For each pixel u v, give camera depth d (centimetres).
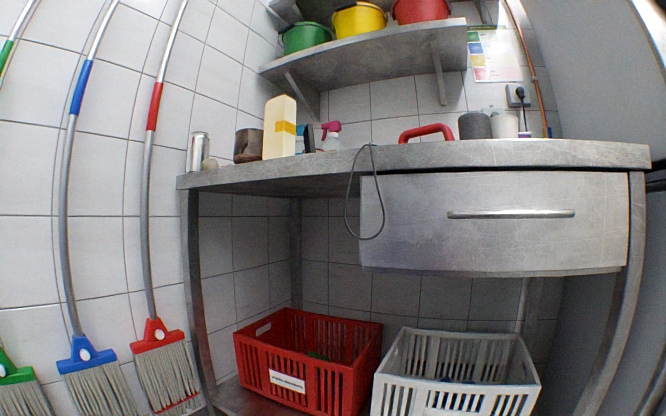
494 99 79.6
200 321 63.5
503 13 73.6
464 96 85.1
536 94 71.1
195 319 62.0
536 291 66.3
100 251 44.8
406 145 36.2
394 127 98.3
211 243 78.3
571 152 24.7
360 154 39.5
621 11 14.6
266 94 102.1
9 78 17.7
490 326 78.6
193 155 62.7
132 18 44.3
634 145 18.4
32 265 27.7
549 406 45.3
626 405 13.1
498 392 37.3
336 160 41.3
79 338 32.4
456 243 33.8
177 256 66.2
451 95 87.5
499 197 31.0
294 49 91.7
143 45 50.3
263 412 58.3
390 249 38.2
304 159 44.1
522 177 29.4
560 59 50.4
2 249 20.6
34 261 28.3
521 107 74.6
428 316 90.2
